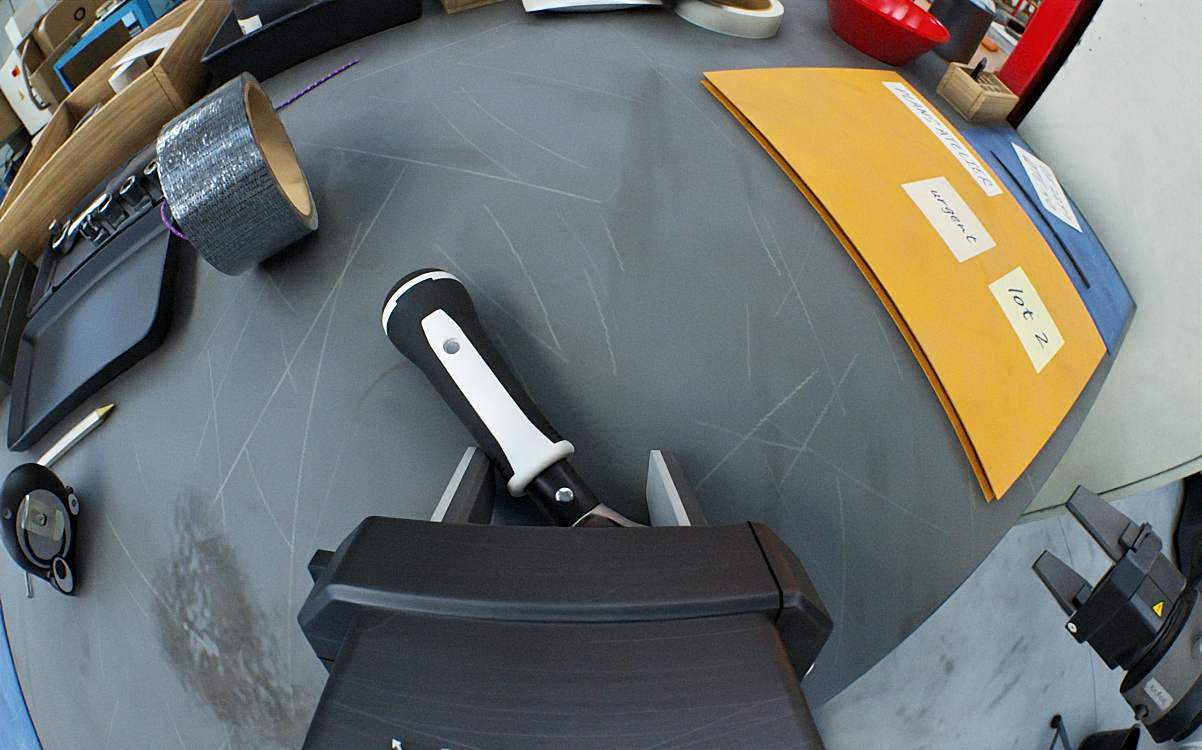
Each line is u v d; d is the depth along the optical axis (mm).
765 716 53
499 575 78
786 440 178
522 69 270
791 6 363
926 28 312
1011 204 252
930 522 165
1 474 122
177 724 103
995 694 773
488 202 218
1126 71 149
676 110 257
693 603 74
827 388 188
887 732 768
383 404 175
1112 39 143
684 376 186
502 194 220
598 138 241
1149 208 196
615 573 80
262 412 169
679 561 84
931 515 166
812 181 228
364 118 247
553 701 56
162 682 111
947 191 243
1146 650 84
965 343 194
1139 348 258
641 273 205
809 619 76
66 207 202
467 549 84
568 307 196
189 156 120
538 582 77
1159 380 233
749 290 205
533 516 162
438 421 173
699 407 181
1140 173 192
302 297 192
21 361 147
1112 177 232
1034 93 331
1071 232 265
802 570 93
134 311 181
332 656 77
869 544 161
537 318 193
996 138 305
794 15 352
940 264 213
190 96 246
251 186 140
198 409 167
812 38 330
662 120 251
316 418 170
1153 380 242
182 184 122
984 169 265
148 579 130
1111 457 318
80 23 585
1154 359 237
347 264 200
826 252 218
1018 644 831
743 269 209
